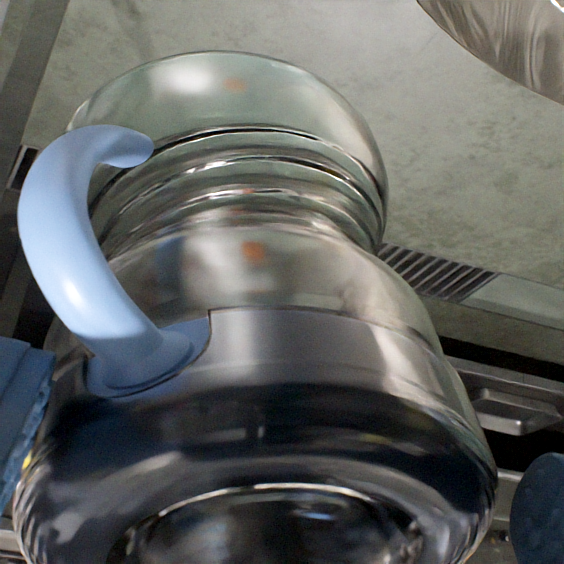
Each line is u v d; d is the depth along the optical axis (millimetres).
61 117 1785
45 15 1245
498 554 2015
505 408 2508
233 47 1601
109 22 1564
